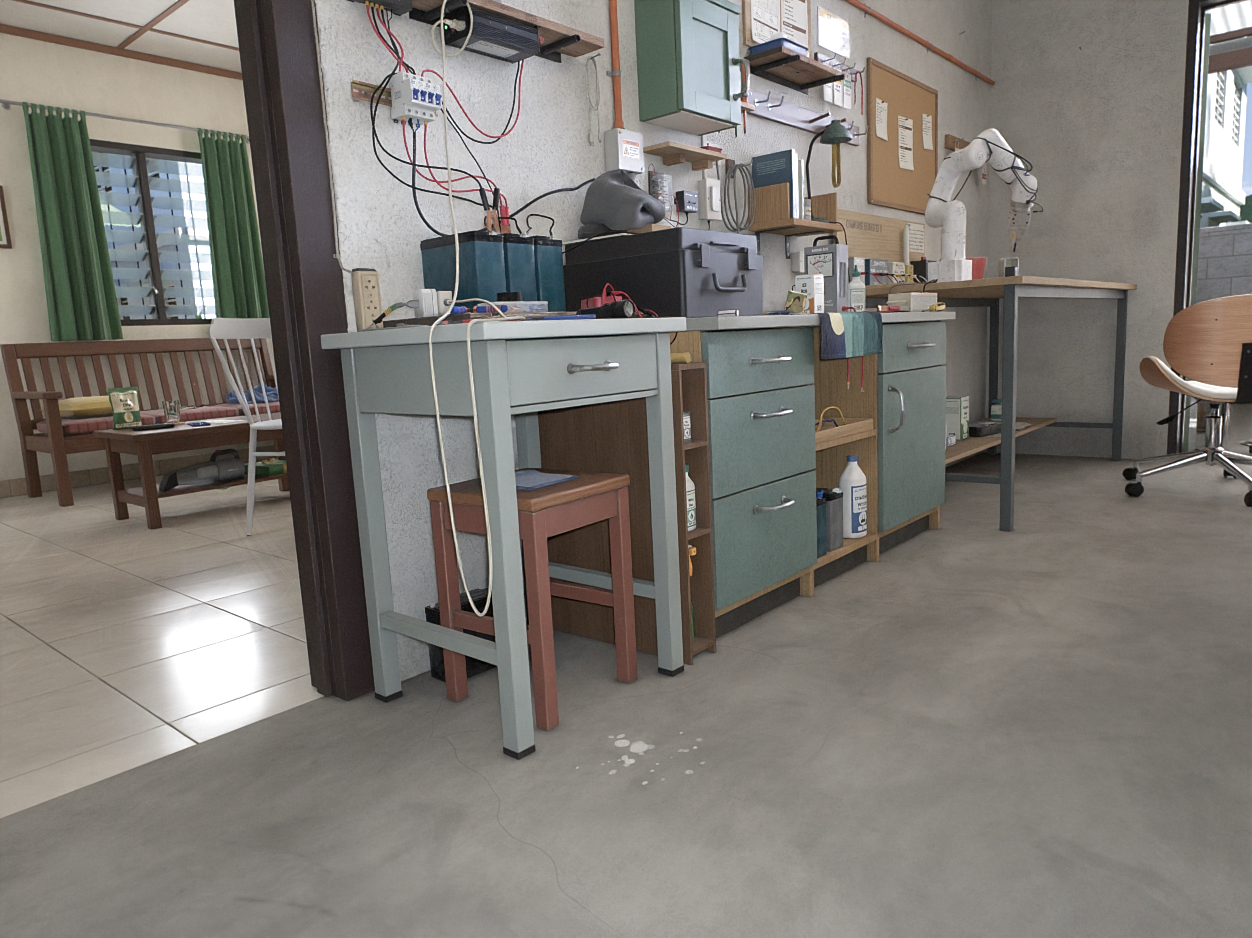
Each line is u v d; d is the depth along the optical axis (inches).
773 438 79.98
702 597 74.65
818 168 119.92
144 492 142.55
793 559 84.34
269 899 43.85
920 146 145.04
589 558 78.40
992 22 168.25
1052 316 169.03
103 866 47.49
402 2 65.56
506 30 71.13
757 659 72.76
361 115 65.78
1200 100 151.18
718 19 90.11
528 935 40.21
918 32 142.52
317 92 63.13
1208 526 109.78
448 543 65.43
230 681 73.85
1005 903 40.74
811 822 48.26
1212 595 83.18
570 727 61.71
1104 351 163.91
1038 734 57.14
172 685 73.61
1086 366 166.36
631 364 63.63
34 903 44.51
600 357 60.99
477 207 74.79
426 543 72.90
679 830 48.13
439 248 68.37
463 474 75.46
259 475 162.87
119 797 54.98
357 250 66.23
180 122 210.44
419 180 70.11
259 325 139.41
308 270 63.48
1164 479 142.12
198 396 211.47
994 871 43.15
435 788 54.10
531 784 53.99
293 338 65.17
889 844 45.84
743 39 103.80
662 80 87.62
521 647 56.73
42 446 175.15
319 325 64.42
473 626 64.81
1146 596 83.87
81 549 130.47
